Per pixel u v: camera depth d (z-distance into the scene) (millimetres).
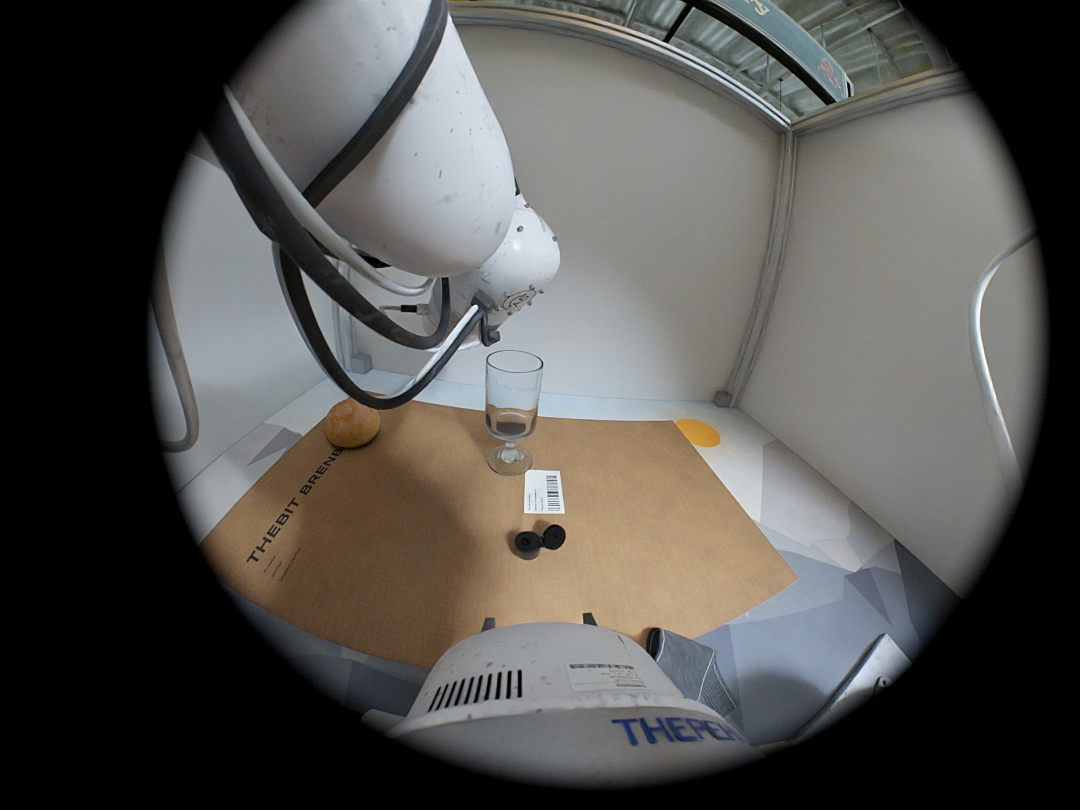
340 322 372
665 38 682
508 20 263
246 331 153
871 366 312
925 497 153
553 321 511
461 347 185
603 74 364
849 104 260
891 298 277
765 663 85
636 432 465
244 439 133
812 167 426
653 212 484
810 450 410
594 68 355
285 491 126
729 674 84
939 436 162
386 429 298
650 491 318
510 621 125
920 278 219
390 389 401
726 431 520
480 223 82
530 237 151
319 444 210
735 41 2002
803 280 488
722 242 538
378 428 275
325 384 329
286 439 184
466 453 314
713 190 494
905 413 231
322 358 50
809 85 496
